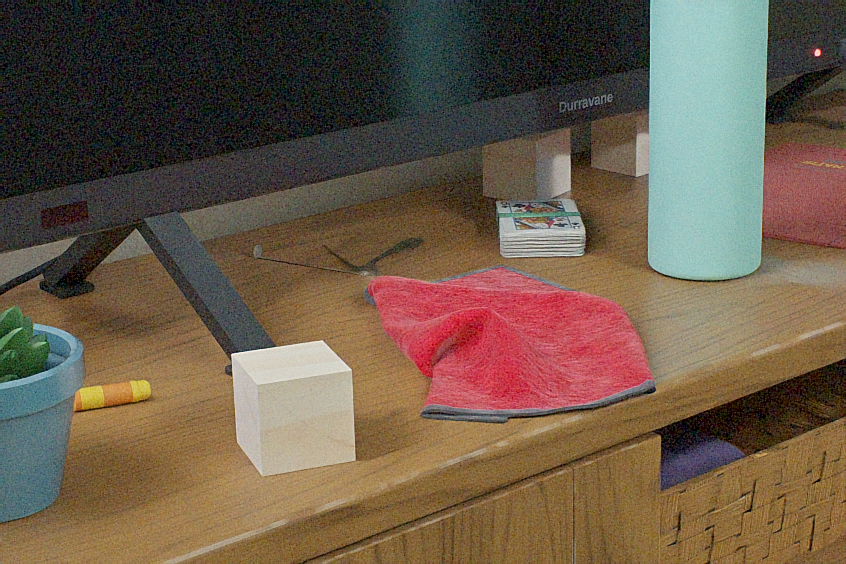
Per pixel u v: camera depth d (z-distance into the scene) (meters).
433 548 0.956
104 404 1.028
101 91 1.075
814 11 1.474
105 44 1.070
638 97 1.367
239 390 0.957
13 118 1.042
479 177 1.502
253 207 1.394
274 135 1.161
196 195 1.134
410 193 1.460
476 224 1.369
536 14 1.282
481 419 0.995
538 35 1.287
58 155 1.066
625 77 1.354
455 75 1.246
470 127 1.267
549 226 1.299
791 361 1.114
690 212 1.206
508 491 0.985
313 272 1.265
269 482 0.927
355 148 1.206
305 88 1.168
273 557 0.885
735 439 1.453
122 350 1.123
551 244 1.283
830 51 1.500
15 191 1.053
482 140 1.277
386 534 0.938
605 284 1.222
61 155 1.067
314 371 0.935
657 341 1.112
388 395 1.038
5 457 0.871
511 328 1.055
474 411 1.001
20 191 1.055
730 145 1.190
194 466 0.949
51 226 1.073
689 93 1.183
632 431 1.034
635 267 1.256
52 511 0.901
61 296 1.222
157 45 1.092
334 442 0.943
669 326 1.138
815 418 1.390
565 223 1.305
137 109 1.093
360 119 1.202
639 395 1.033
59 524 0.887
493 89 1.271
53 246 1.291
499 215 1.327
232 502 0.905
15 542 0.869
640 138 1.482
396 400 1.031
